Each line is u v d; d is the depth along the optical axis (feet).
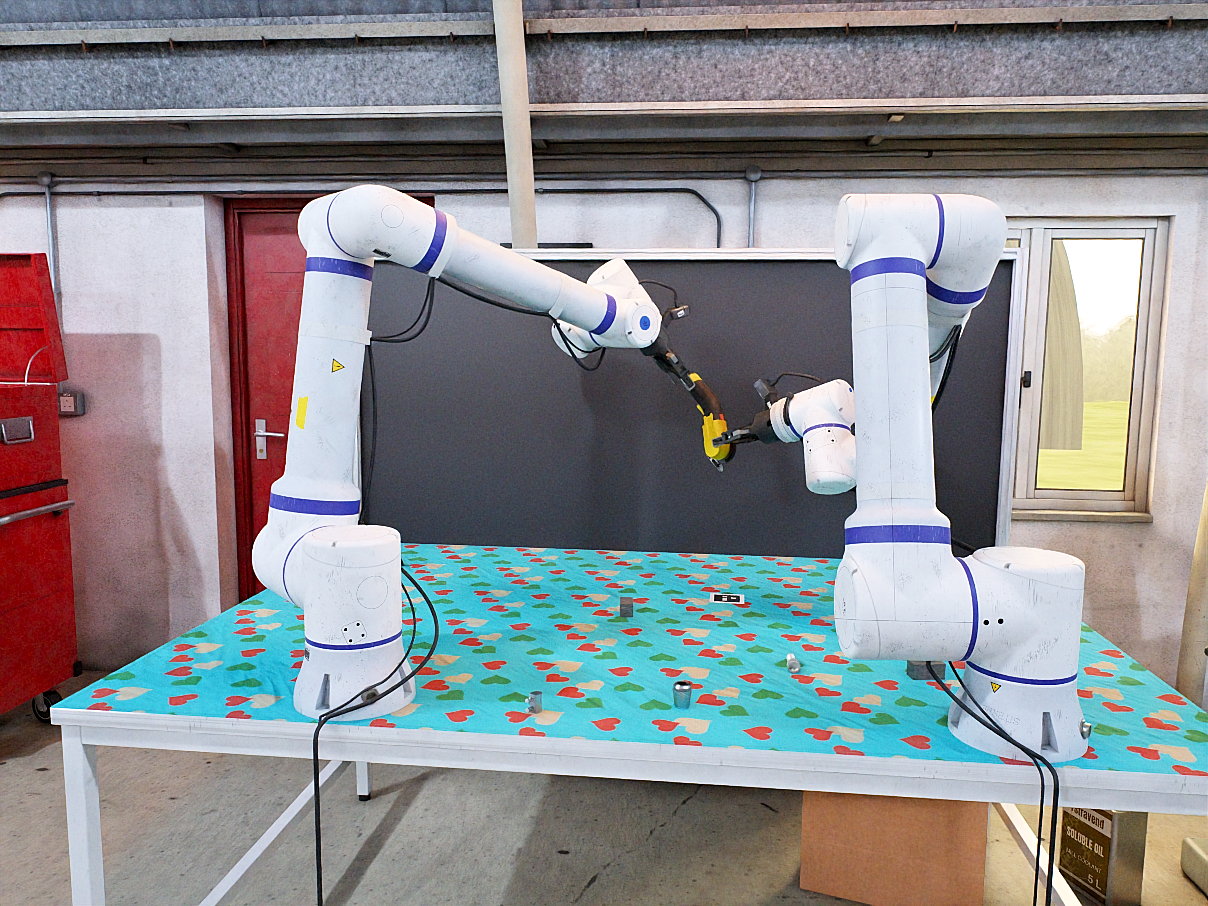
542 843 8.533
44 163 11.929
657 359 7.012
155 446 12.405
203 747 4.876
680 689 4.963
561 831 8.747
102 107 10.281
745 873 8.080
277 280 12.622
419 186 11.650
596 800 9.352
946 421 8.326
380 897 7.675
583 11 9.301
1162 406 11.112
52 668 10.827
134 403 12.360
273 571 5.248
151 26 9.766
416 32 9.396
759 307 8.398
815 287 8.320
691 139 11.094
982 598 4.386
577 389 8.683
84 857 5.040
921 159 11.038
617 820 8.961
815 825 7.756
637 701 5.083
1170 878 8.070
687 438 8.617
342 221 4.990
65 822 8.819
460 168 11.574
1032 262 11.197
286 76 9.923
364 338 5.445
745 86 9.547
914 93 9.435
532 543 8.913
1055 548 11.432
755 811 9.162
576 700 5.088
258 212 12.493
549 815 9.043
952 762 4.386
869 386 4.690
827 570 8.131
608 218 11.473
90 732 4.944
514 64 9.212
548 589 7.401
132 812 9.019
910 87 9.409
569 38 9.452
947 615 4.371
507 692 5.195
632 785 9.679
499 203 11.579
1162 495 11.235
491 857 8.291
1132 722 4.864
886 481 4.565
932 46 9.190
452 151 11.487
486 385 8.780
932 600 4.384
